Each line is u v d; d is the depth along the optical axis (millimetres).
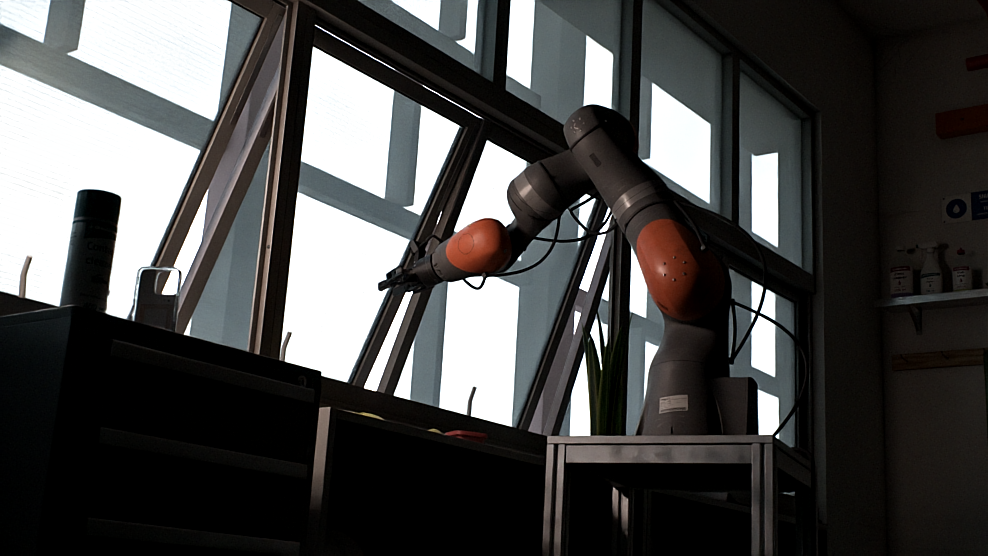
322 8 3038
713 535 4137
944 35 5916
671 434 2547
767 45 5081
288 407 2090
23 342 1833
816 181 5390
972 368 5448
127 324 1853
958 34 5876
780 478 2548
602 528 3156
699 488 2802
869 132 5921
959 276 5441
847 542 5129
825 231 5338
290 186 2902
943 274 5629
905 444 5536
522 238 3072
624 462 2460
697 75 5469
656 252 2665
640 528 3093
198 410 1939
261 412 2042
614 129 2830
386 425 2391
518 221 3007
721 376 2623
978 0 5362
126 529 1769
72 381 1767
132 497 1824
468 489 3145
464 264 3021
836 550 5030
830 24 5680
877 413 5570
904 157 5879
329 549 2402
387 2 5533
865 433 5428
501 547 3224
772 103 5413
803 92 5327
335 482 2776
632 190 2783
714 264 2660
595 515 3177
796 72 5292
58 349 1777
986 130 5664
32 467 1743
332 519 2755
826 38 5619
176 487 1889
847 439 5259
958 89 5807
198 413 1939
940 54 5903
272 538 2106
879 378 5641
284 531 2051
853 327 5463
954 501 5352
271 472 1998
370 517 2851
